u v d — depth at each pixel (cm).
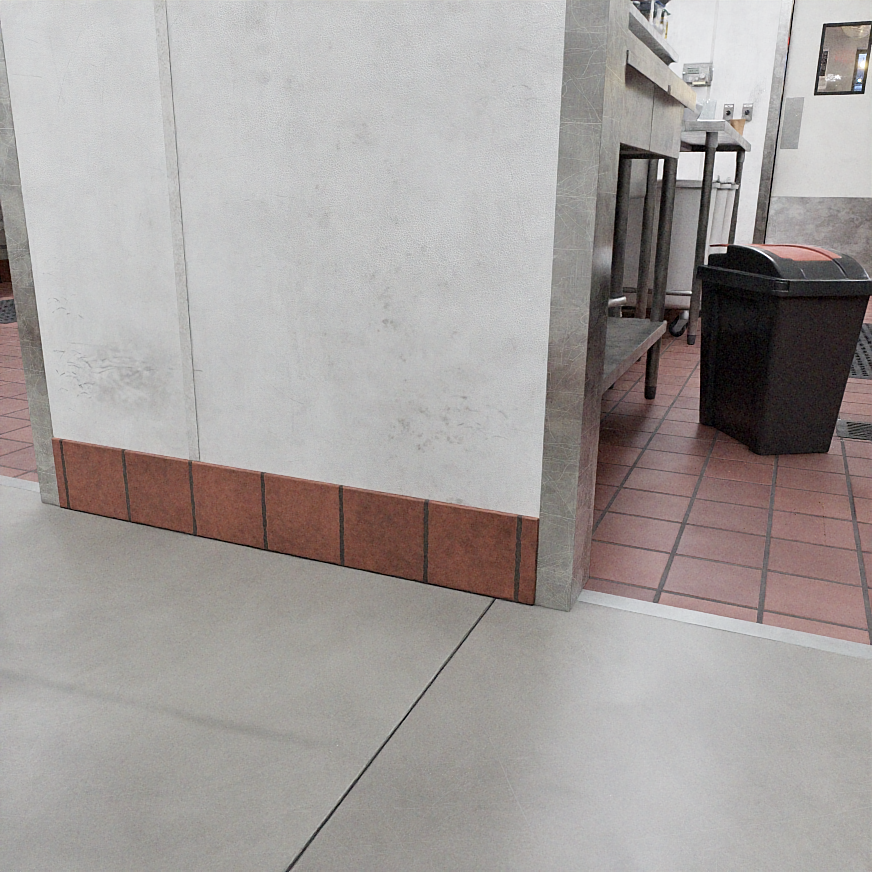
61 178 147.4
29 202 151.9
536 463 125.6
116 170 142.2
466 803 89.1
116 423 157.8
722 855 82.6
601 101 108.3
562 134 111.3
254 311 138.6
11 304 453.0
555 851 82.8
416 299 126.3
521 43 110.5
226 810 87.7
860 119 577.4
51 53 141.2
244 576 140.5
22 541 153.2
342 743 98.5
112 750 96.8
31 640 119.9
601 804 89.2
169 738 99.0
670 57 491.9
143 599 132.2
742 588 138.5
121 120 139.1
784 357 199.2
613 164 118.5
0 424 227.7
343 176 125.7
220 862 80.9
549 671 113.8
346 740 99.1
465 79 114.6
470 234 120.2
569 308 117.1
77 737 99.0
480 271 121.1
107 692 107.9
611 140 115.4
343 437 138.2
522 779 92.9
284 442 143.3
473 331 124.0
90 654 116.5
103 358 154.7
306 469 142.9
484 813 87.7
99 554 148.2
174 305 144.9
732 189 427.3
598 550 152.5
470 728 101.5
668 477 192.0
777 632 124.5
